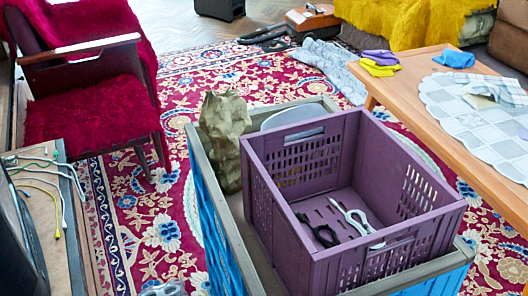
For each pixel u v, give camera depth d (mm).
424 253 766
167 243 1812
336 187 1067
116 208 1977
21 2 1856
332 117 925
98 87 2083
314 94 2746
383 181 933
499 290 1599
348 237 951
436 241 746
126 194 2049
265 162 929
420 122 1605
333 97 2715
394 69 1917
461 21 2177
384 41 2849
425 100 1722
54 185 1439
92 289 1369
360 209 1017
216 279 1275
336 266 666
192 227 1882
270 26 3528
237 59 3150
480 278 1644
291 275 769
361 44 3099
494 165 1401
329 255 636
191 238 1833
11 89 1965
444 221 721
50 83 2072
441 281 783
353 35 3161
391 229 673
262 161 919
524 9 2017
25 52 1969
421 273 736
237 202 1056
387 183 920
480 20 2285
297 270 728
